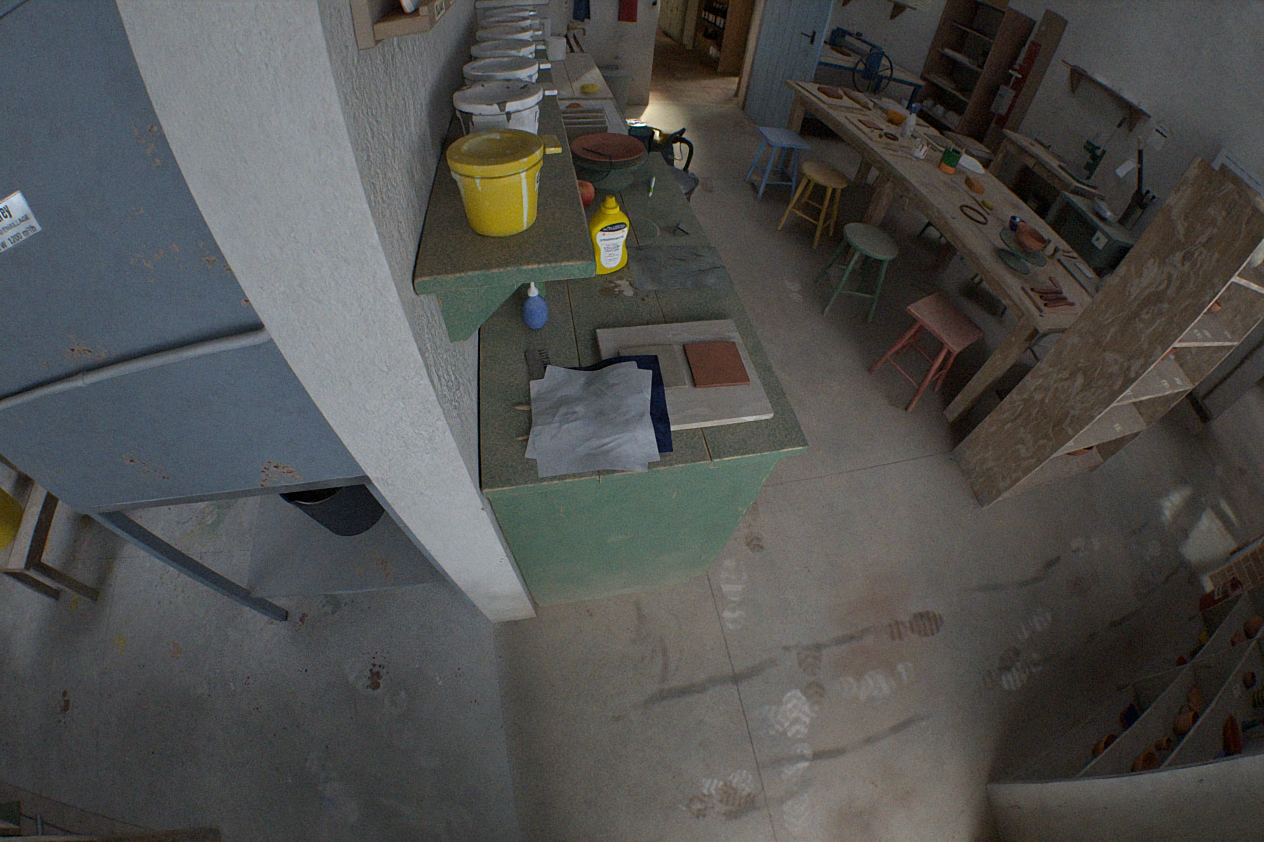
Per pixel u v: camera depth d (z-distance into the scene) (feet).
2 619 3.340
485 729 4.208
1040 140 10.440
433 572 4.329
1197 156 2.274
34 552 3.056
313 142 0.907
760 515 5.831
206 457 1.985
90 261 0.992
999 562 5.620
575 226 1.732
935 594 5.335
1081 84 8.529
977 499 6.167
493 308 2.052
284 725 3.873
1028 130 11.002
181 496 2.202
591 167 4.083
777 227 9.618
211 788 3.264
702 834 3.773
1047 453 4.897
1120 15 6.276
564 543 3.533
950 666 4.805
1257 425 8.670
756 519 5.796
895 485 6.224
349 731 3.982
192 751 3.432
